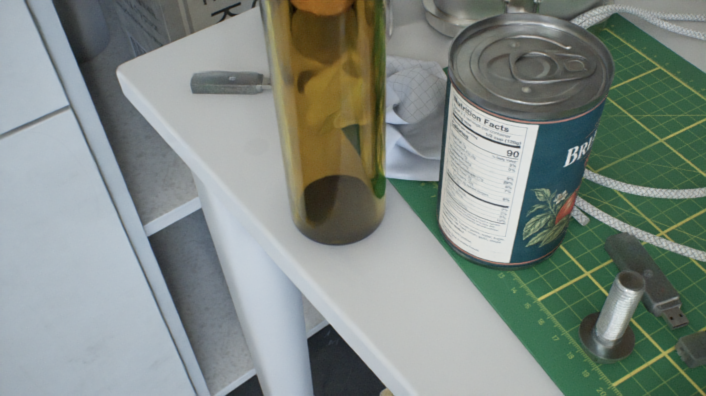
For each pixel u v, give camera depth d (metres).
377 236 0.353
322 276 0.337
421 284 0.333
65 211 0.603
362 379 1.107
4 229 0.573
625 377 0.295
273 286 0.590
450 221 0.328
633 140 0.395
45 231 0.601
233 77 0.432
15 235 0.584
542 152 0.273
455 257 0.340
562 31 0.299
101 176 0.629
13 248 0.590
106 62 0.906
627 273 0.270
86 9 0.874
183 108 0.424
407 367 0.303
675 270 0.333
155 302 0.751
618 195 0.366
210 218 0.547
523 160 0.276
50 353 0.692
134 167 0.773
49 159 0.563
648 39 0.461
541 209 0.300
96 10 0.896
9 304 0.622
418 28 0.478
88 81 0.880
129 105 0.846
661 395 0.289
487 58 0.287
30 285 0.625
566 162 0.282
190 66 0.453
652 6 0.493
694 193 0.361
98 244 0.649
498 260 0.326
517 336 0.311
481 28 0.301
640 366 0.299
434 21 0.466
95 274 0.669
